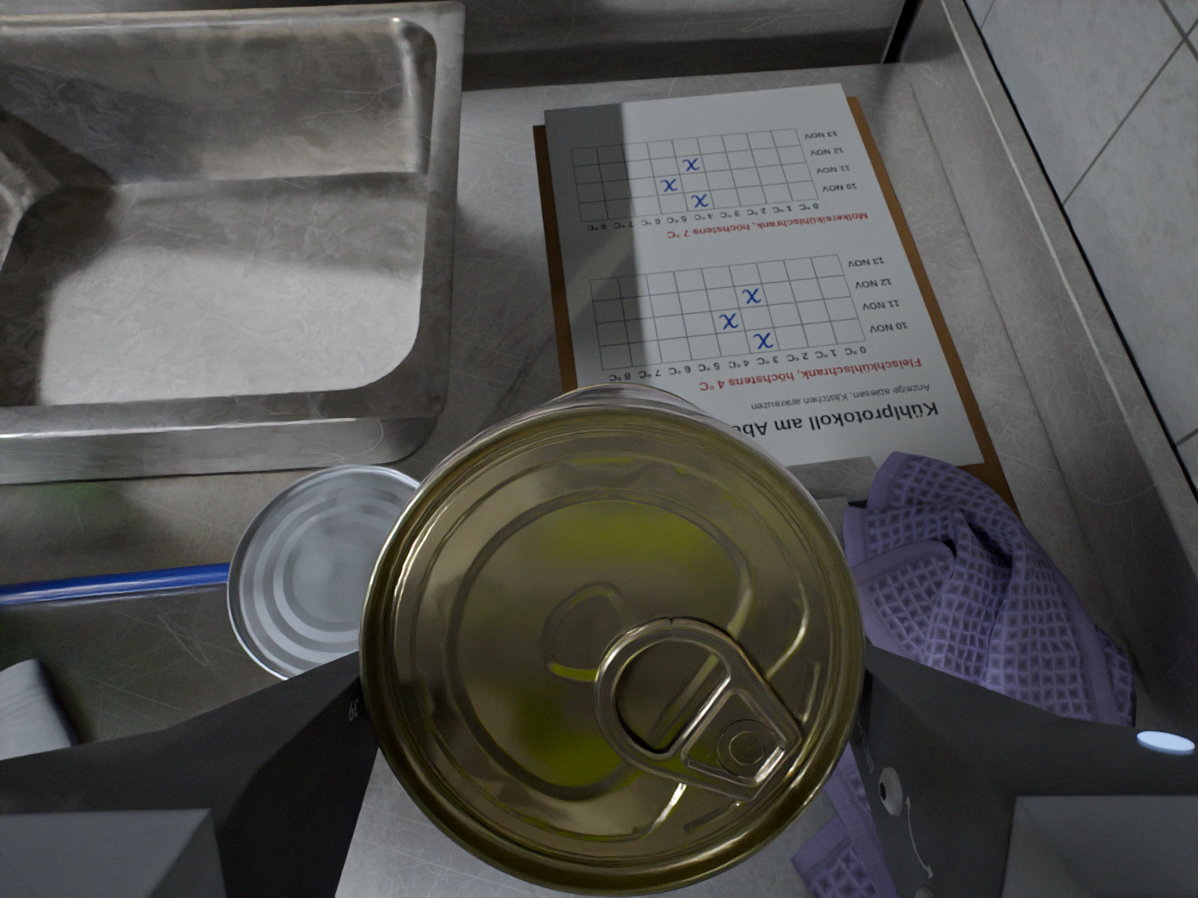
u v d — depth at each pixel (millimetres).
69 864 65
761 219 480
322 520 277
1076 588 378
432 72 433
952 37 477
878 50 565
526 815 114
